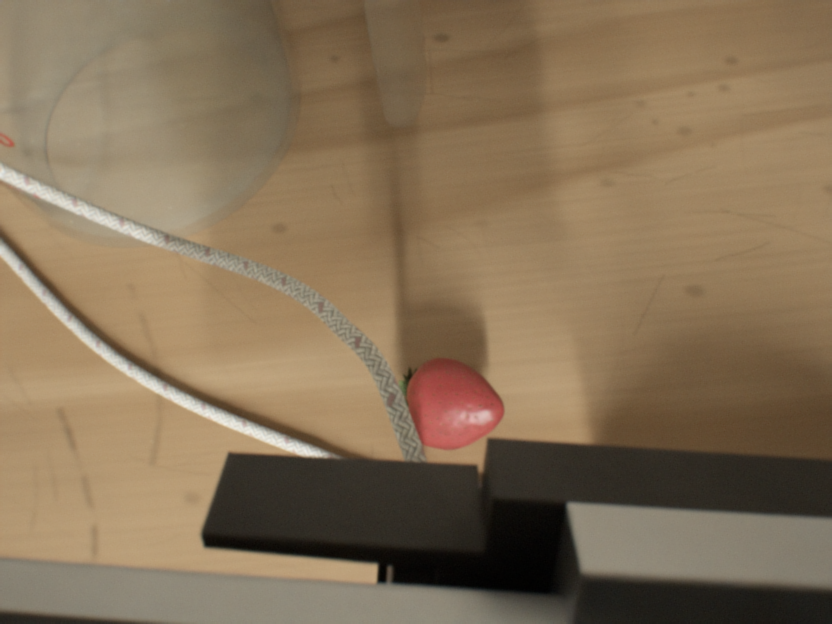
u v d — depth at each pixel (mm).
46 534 246
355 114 293
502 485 58
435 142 285
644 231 264
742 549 54
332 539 59
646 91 284
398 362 255
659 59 289
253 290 270
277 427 251
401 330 259
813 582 52
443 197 276
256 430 247
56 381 265
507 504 57
